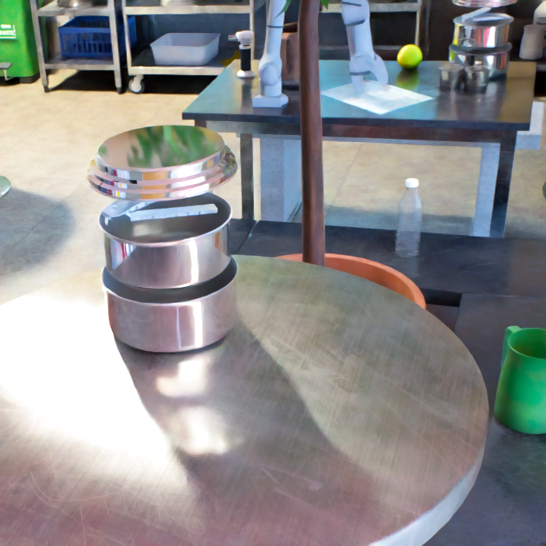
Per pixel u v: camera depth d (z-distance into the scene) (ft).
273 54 9.179
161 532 3.054
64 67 18.670
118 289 4.309
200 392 3.717
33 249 12.717
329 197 13.248
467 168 13.661
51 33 20.406
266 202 12.427
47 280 11.881
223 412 3.587
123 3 17.466
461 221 12.182
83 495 3.250
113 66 18.258
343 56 17.539
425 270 8.108
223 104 9.572
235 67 10.695
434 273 8.047
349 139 11.450
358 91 9.248
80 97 18.614
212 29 19.007
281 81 9.825
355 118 8.844
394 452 3.286
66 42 18.977
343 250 8.584
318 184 6.639
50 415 3.681
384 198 13.037
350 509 3.061
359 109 9.031
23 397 3.808
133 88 18.365
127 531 3.074
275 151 12.001
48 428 3.608
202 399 3.674
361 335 3.963
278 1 8.908
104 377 3.877
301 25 6.021
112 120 17.170
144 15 19.130
